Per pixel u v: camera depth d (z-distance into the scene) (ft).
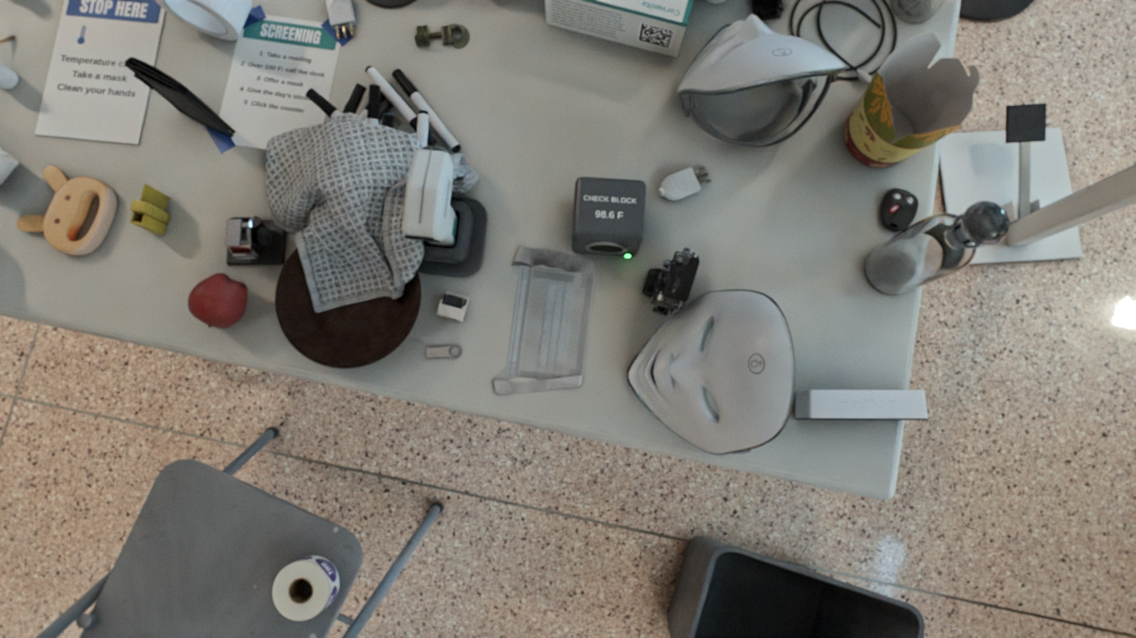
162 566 3.790
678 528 5.261
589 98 3.196
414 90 3.153
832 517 5.272
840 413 2.799
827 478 2.943
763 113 3.184
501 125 3.177
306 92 3.059
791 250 3.089
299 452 5.348
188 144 3.165
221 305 2.844
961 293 5.526
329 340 2.991
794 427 2.974
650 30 3.070
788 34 3.242
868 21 3.251
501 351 3.024
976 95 5.773
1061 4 5.893
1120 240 5.589
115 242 3.097
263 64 3.221
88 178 3.073
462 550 5.239
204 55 3.229
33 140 3.169
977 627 5.154
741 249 3.090
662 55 3.227
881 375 3.006
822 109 3.187
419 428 5.374
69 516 5.279
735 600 5.174
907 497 5.293
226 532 3.816
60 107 3.184
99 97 3.191
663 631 5.152
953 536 5.250
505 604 5.181
